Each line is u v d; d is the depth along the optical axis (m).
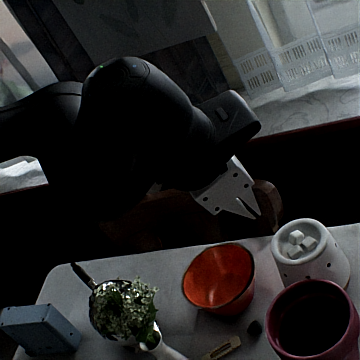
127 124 0.595
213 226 1.432
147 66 0.605
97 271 1.417
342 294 0.933
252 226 1.369
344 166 1.940
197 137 0.661
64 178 0.625
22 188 2.132
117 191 0.628
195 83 1.712
